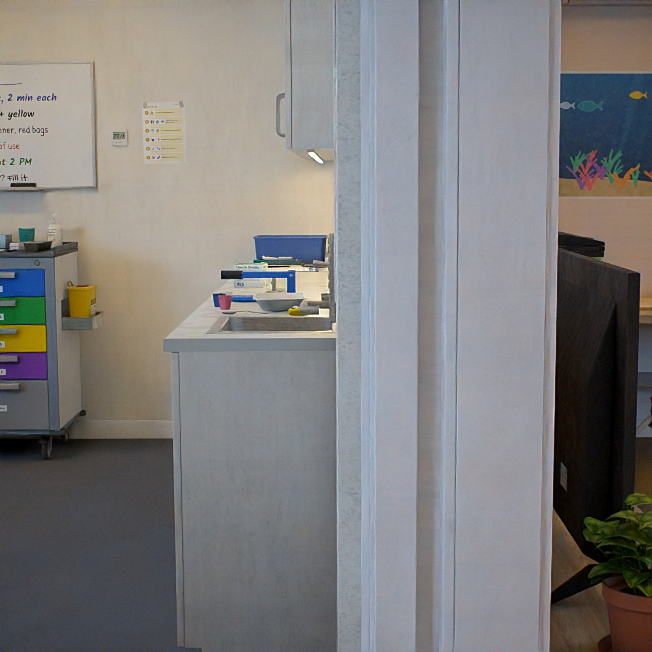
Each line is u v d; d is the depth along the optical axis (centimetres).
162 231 606.1
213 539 310.0
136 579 398.6
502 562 174.2
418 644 182.0
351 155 186.1
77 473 543.6
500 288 169.4
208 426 306.5
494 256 168.8
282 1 592.0
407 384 175.4
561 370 242.6
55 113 598.2
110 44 595.1
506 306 169.7
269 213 604.6
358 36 183.9
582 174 601.1
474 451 172.2
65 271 577.3
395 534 178.1
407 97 170.4
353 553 193.7
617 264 606.5
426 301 175.7
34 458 573.1
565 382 238.3
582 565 251.5
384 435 176.3
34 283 554.5
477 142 166.9
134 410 617.3
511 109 166.4
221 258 607.5
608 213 603.4
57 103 597.6
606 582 202.7
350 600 194.7
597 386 219.5
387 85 170.2
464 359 170.6
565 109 597.3
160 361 614.1
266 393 305.3
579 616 222.1
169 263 608.0
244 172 602.3
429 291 175.5
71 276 590.2
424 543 180.1
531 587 174.6
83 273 609.0
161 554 425.4
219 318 345.3
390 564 178.7
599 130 598.4
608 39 593.1
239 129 599.7
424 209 174.1
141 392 616.1
